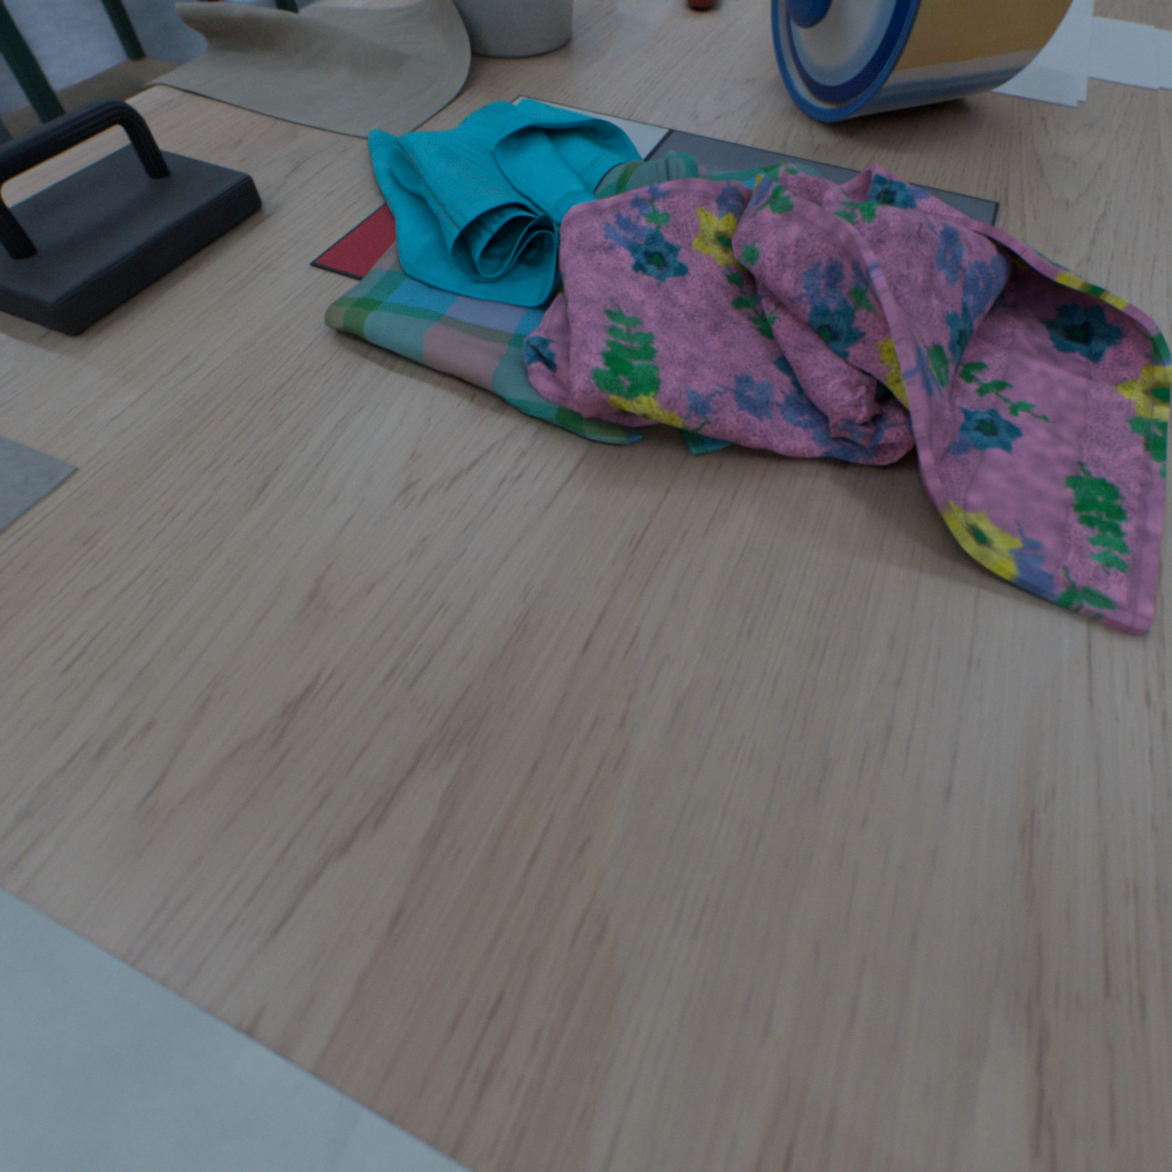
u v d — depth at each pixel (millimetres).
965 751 224
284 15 494
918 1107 171
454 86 497
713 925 193
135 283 345
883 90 431
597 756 220
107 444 291
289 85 494
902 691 236
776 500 283
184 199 367
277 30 502
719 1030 179
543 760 218
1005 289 363
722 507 280
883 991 185
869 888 199
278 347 330
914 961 189
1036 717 231
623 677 236
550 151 393
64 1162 160
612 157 391
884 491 288
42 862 197
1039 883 201
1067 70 552
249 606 248
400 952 187
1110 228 415
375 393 314
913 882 201
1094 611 251
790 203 291
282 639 240
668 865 201
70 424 297
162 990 180
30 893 193
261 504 275
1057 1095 173
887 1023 181
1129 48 583
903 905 197
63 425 296
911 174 447
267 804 208
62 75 2570
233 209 382
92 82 2091
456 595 253
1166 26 619
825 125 484
